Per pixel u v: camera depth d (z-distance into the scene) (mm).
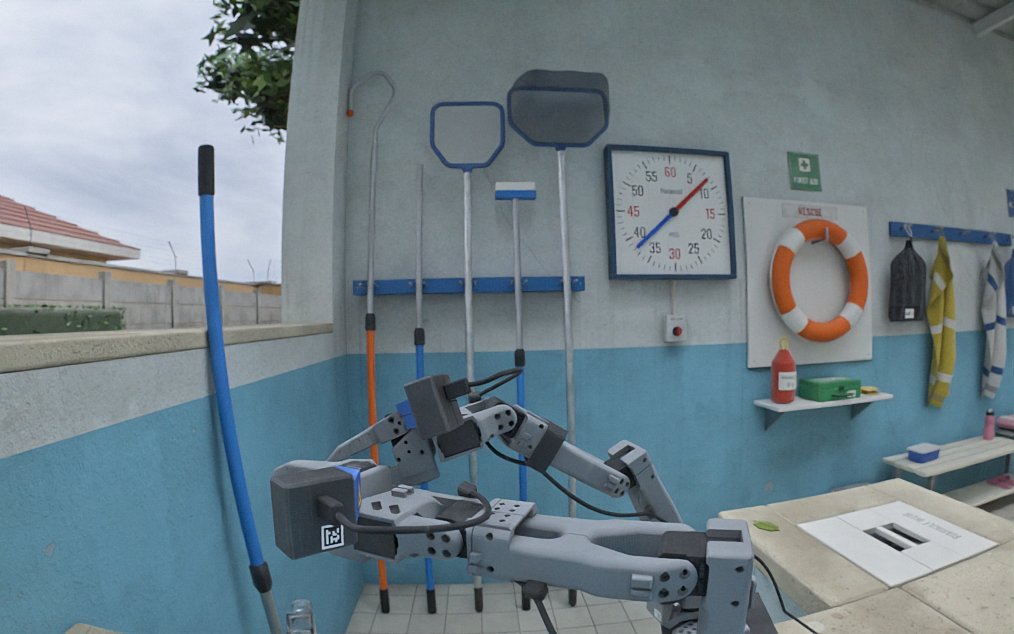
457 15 2107
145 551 649
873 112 2276
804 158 2230
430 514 308
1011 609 406
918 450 2073
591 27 2154
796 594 622
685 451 2191
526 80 1851
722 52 2204
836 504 863
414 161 2097
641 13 2172
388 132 2088
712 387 2199
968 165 2338
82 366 556
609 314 2161
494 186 2123
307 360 1568
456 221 2112
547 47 2138
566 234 2016
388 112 2087
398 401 2096
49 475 469
